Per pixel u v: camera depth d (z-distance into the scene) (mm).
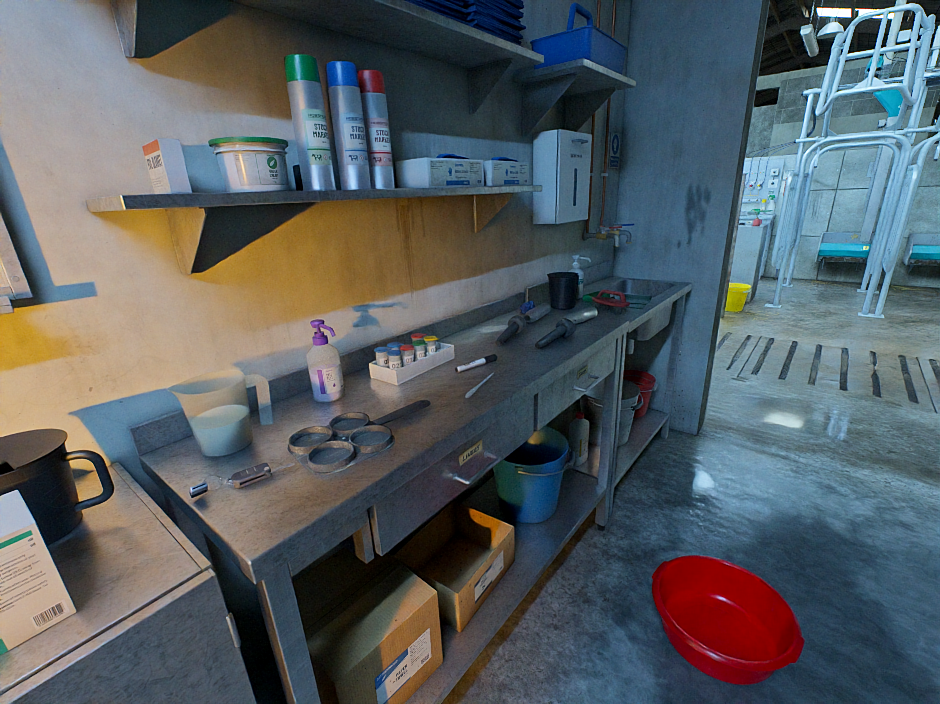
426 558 1433
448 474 915
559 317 1636
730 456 2308
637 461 2303
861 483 2059
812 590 1534
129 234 780
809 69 7020
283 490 721
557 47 1455
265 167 788
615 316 1689
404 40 1078
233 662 610
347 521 698
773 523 1843
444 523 1488
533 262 1848
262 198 759
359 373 1194
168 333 856
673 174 2204
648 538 1794
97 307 765
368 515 796
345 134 932
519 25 1272
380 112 993
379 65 1108
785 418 2652
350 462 784
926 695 1209
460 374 1156
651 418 2398
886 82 4425
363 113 990
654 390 2346
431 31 1028
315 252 1066
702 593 1530
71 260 727
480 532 1482
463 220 1459
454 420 920
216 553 1011
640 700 1229
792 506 1934
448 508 1493
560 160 1640
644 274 2434
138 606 522
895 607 1460
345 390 1091
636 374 2507
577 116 1795
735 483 2099
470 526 1502
